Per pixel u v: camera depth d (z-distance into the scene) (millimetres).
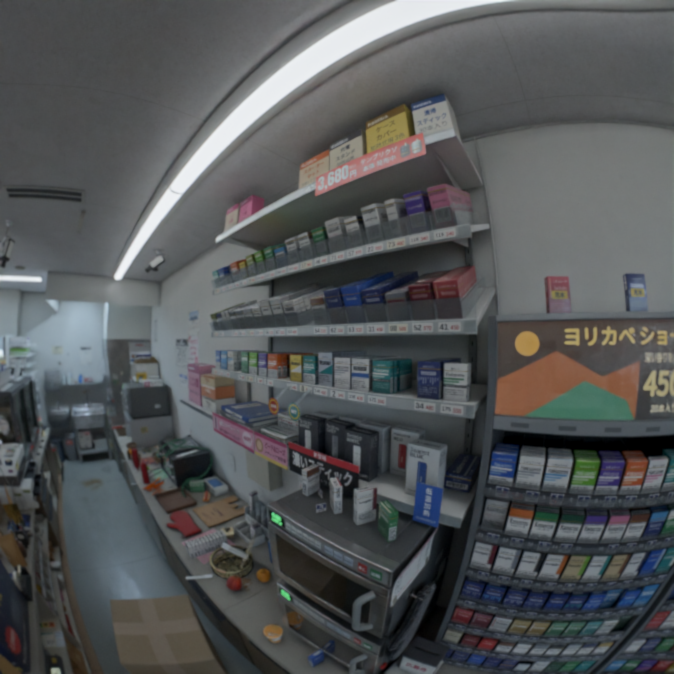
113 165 816
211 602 860
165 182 1041
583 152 555
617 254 534
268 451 997
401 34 411
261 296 1588
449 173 734
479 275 830
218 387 1566
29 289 2483
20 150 402
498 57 418
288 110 726
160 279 2987
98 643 460
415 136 618
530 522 454
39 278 2057
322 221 1163
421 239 622
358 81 605
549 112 560
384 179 816
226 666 767
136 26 241
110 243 1660
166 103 586
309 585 618
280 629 677
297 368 917
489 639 428
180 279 2584
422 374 639
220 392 1575
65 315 3151
